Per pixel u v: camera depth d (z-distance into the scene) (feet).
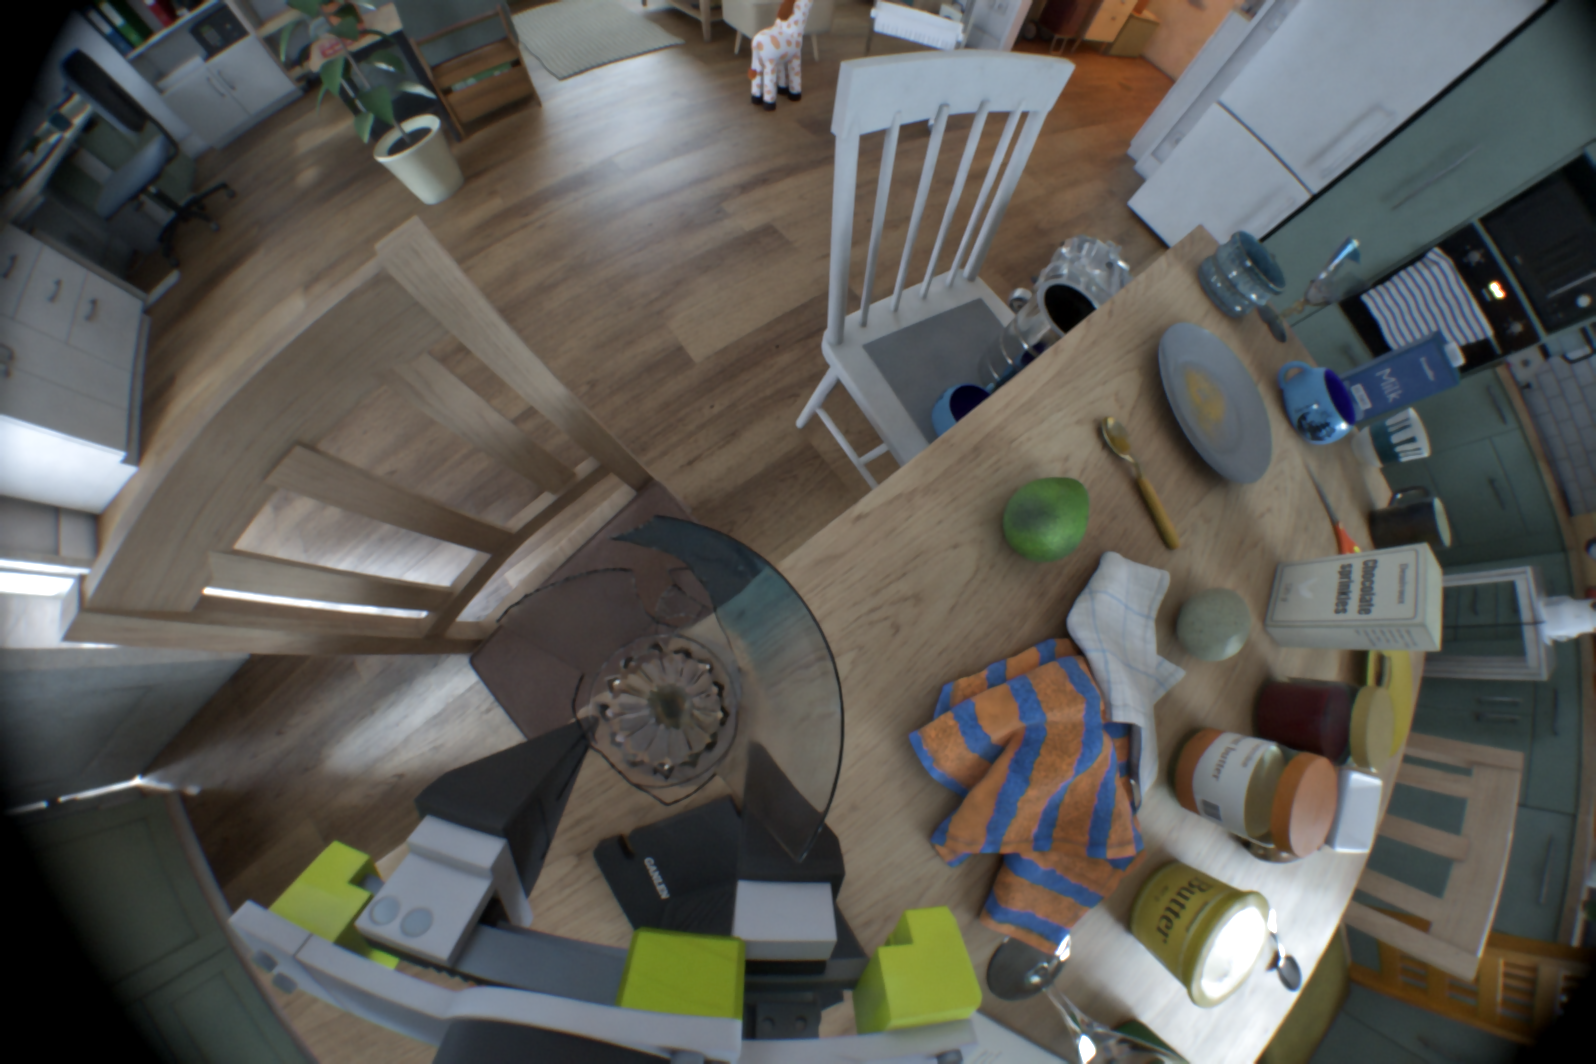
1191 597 0.927
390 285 0.566
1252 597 1.042
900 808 0.751
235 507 0.497
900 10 4.005
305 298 3.099
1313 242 3.677
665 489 1.830
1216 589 0.888
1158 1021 0.609
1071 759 0.672
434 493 2.900
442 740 2.373
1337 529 1.208
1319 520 1.212
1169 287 1.393
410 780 2.207
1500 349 2.147
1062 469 1.039
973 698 0.764
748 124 4.779
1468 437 2.877
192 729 1.662
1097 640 0.775
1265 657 0.990
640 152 4.355
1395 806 2.376
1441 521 1.041
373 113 2.340
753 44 4.059
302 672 2.198
